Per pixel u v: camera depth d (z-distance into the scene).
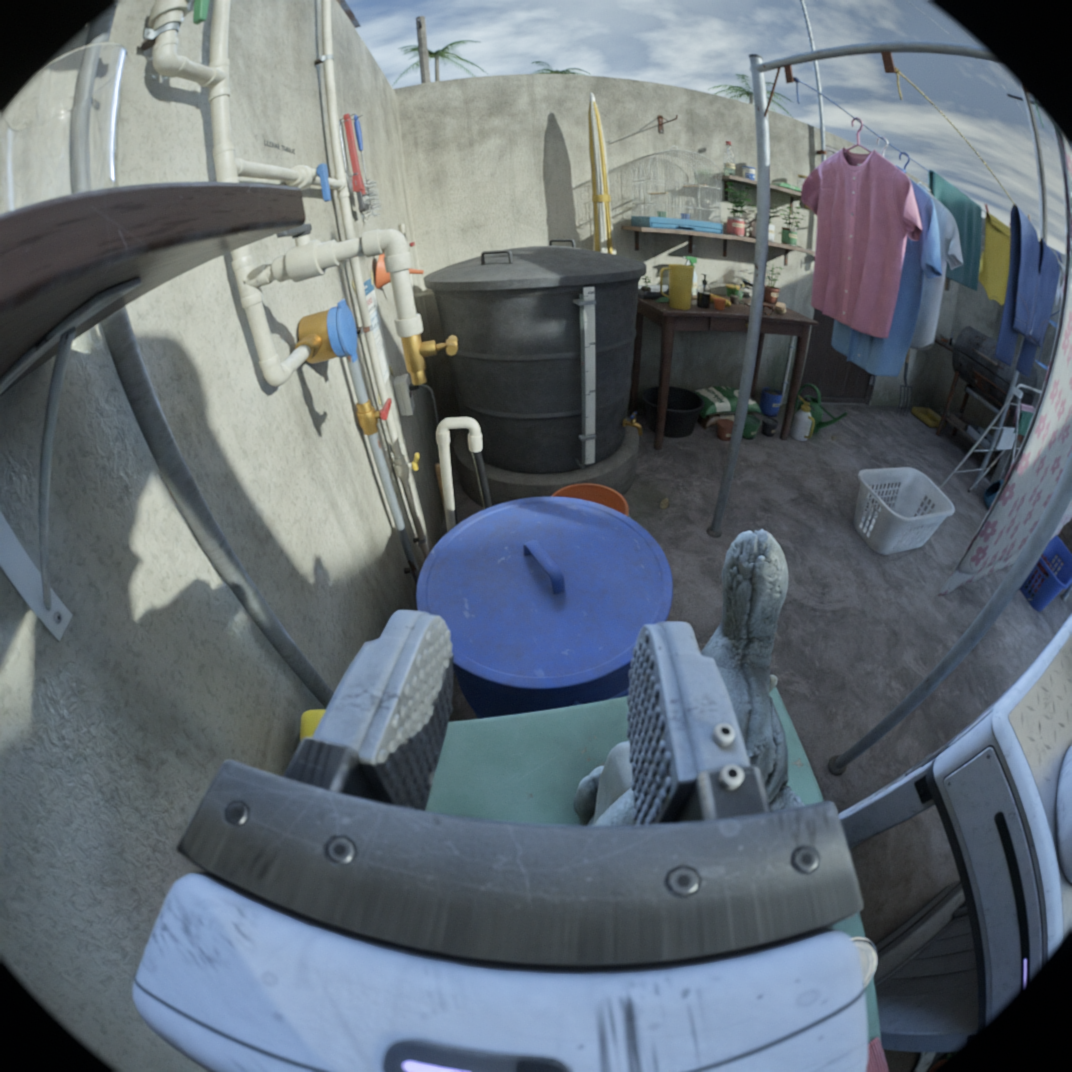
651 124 1.530
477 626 0.702
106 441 0.208
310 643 0.534
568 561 0.789
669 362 2.017
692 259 2.009
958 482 1.984
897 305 0.869
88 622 0.179
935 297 0.771
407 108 1.381
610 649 0.651
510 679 0.623
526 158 1.664
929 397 2.800
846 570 1.568
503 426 1.759
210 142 0.246
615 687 0.714
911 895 0.565
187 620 0.294
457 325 1.541
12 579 0.114
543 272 1.292
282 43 0.279
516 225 1.920
